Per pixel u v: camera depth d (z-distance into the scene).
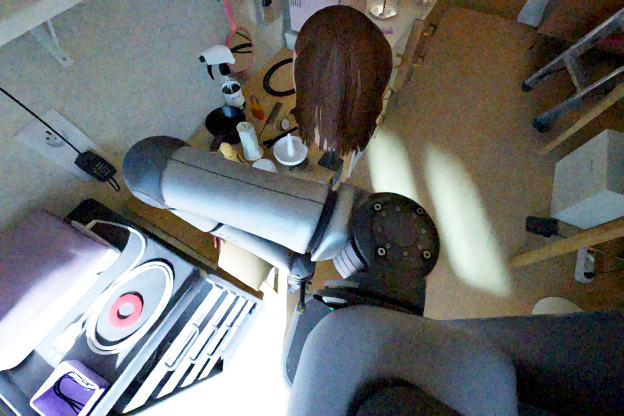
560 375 0.179
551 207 1.492
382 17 0.968
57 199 0.553
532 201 1.518
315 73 0.414
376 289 0.215
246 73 0.892
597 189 1.236
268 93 0.867
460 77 2.013
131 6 0.510
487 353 0.178
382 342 0.181
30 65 0.425
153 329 0.495
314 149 0.757
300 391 0.194
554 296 1.280
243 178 0.263
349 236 0.244
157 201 0.284
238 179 0.262
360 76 0.403
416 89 1.960
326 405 0.173
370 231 0.238
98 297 0.513
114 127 0.588
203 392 1.126
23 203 0.504
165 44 0.603
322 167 0.728
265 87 0.874
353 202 0.245
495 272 1.337
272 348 1.198
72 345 0.485
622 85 1.213
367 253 0.233
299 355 0.968
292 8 0.879
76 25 0.452
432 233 0.249
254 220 0.260
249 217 0.260
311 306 1.044
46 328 0.479
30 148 0.475
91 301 0.520
